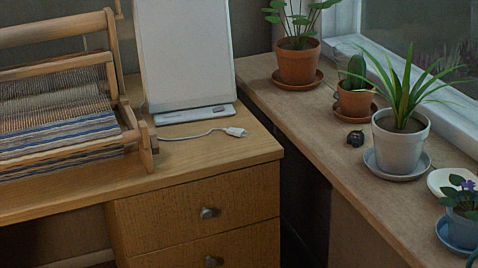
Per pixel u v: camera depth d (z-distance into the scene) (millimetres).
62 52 1709
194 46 1490
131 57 1798
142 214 1312
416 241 1012
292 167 2028
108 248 2094
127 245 1336
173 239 1378
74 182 1282
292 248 2132
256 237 1474
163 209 1327
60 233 1992
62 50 1706
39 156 1186
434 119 1350
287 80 1610
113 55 1440
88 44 1728
